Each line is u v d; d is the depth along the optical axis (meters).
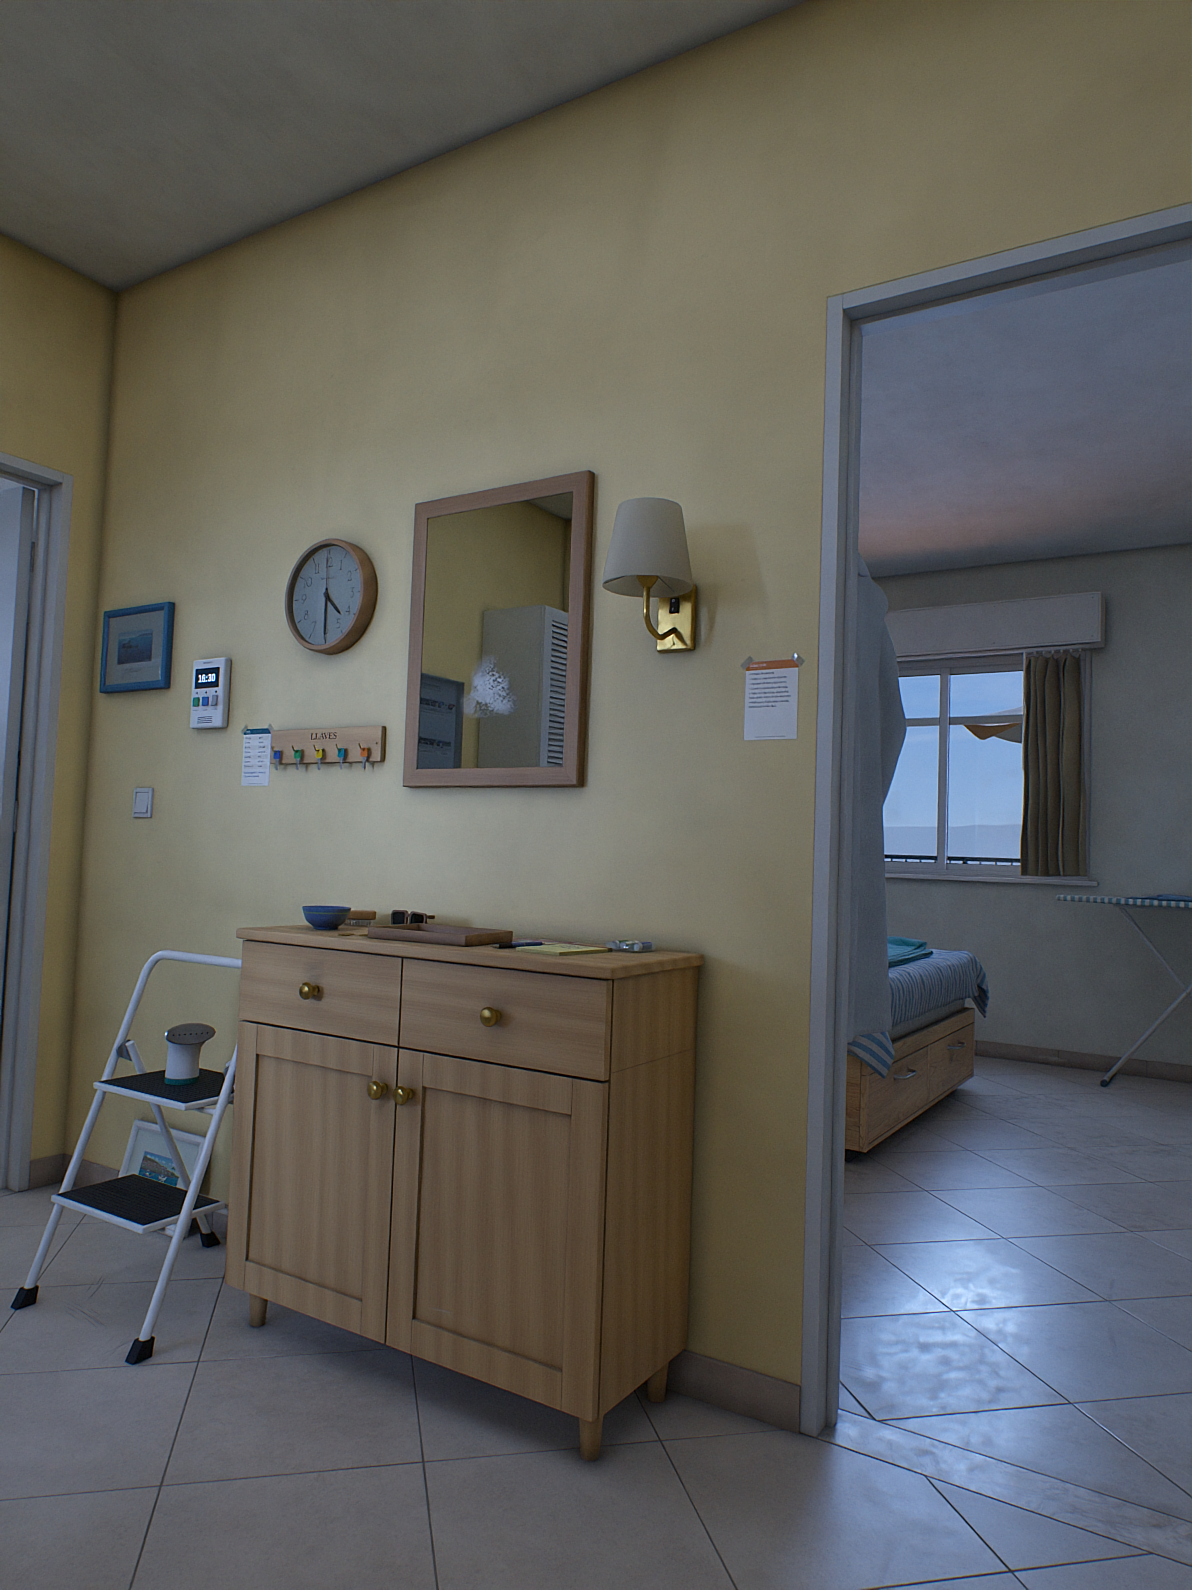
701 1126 1.986
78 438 3.091
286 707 2.673
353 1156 2.009
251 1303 2.178
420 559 2.427
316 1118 2.067
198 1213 2.188
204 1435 1.775
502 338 2.371
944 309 1.907
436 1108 1.908
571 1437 1.808
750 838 1.971
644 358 2.165
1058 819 5.378
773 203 2.030
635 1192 1.801
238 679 2.779
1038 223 1.764
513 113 2.357
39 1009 2.996
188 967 2.812
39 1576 1.423
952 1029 4.432
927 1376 2.069
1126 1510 1.657
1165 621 5.275
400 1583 1.435
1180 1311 2.419
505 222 2.388
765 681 1.974
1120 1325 2.334
